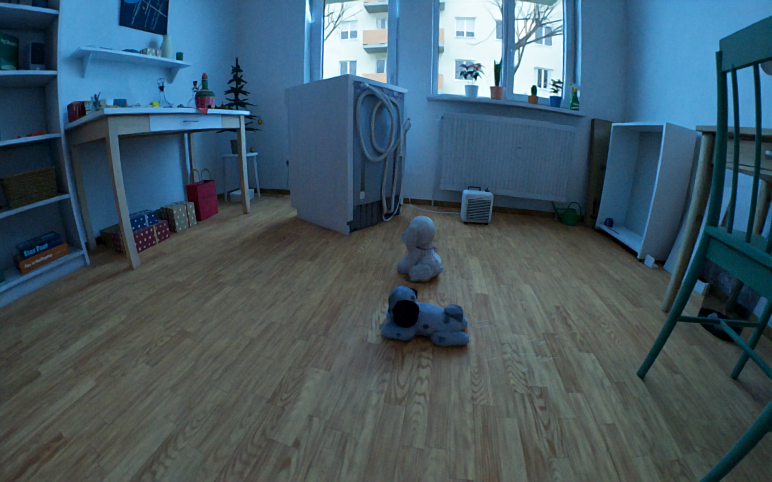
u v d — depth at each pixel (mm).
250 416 511
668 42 1078
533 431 472
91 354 553
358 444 476
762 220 530
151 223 1364
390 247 1469
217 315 843
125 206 1008
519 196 2060
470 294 1031
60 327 606
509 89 2015
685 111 1041
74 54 908
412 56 2043
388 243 1522
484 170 2077
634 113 1577
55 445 284
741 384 366
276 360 686
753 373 372
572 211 1902
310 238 1563
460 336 747
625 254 1371
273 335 782
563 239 1625
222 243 1443
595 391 536
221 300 929
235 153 2268
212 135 2285
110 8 1062
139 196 1607
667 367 537
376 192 1761
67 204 959
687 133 975
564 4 1677
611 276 1117
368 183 1678
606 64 1641
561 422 478
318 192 1716
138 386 510
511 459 421
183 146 1968
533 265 1265
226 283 1045
